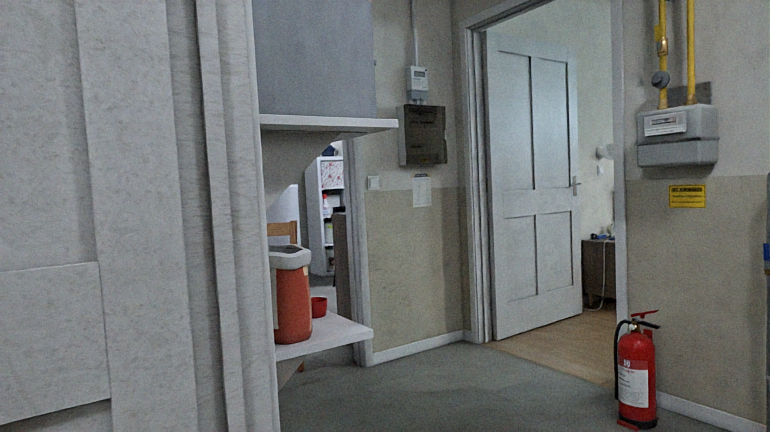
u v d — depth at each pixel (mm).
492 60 3185
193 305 737
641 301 2298
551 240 3616
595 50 4106
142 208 655
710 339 2060
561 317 3688
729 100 1933
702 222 2050
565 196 3678
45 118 605
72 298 614
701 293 2076
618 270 2367
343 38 1026
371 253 2943
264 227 801
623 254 2339
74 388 618
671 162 1977
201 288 743
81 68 613
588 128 4083
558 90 3618
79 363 621
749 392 1955
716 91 1969
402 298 3079
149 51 654
